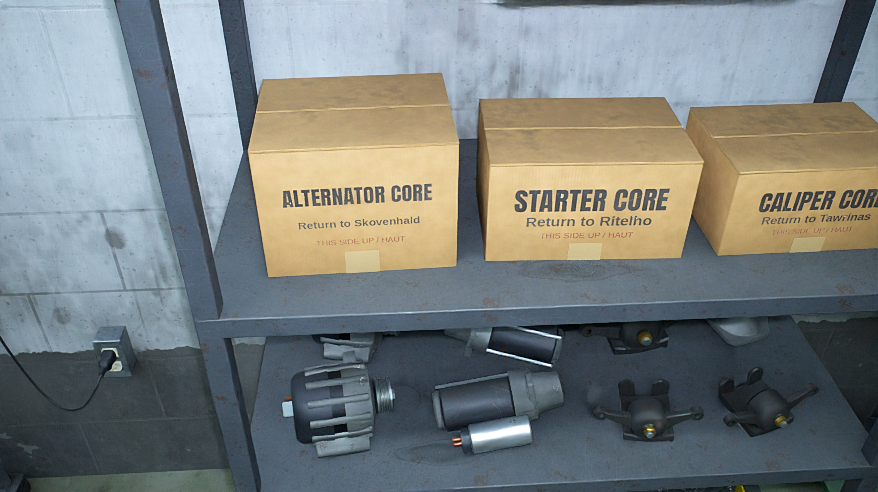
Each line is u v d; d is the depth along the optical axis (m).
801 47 1.382
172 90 0.835
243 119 1.350
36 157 1.411
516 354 1.462
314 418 1.260
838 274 1.100
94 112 1.367
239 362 1.749
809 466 1.302
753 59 1.390
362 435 1.301
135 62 0.801
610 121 1.125
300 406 1.259
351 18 1.297
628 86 1.405
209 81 1.346
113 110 1.367
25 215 1.483
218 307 1.012
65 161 1.420
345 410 1.267
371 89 1.117
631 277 1.092
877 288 1.075
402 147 0.987
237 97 1.325
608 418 1.329
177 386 1.782
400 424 1.371
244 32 1.260
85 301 1.617
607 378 1.464
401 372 1.474
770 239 1.124
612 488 1.290
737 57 1.385
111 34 1.286
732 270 1.106
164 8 1.266
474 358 1.506
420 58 1.347
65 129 1.382
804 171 1.060
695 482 1.296
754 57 1.387
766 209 1.090
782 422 1.312
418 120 1.038
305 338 1.549
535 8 1.307
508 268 1.107
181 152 0.867
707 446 1.335
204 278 0.974
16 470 1.918
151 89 0.820
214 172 1.454
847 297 1.066
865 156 1.086
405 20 1.305
